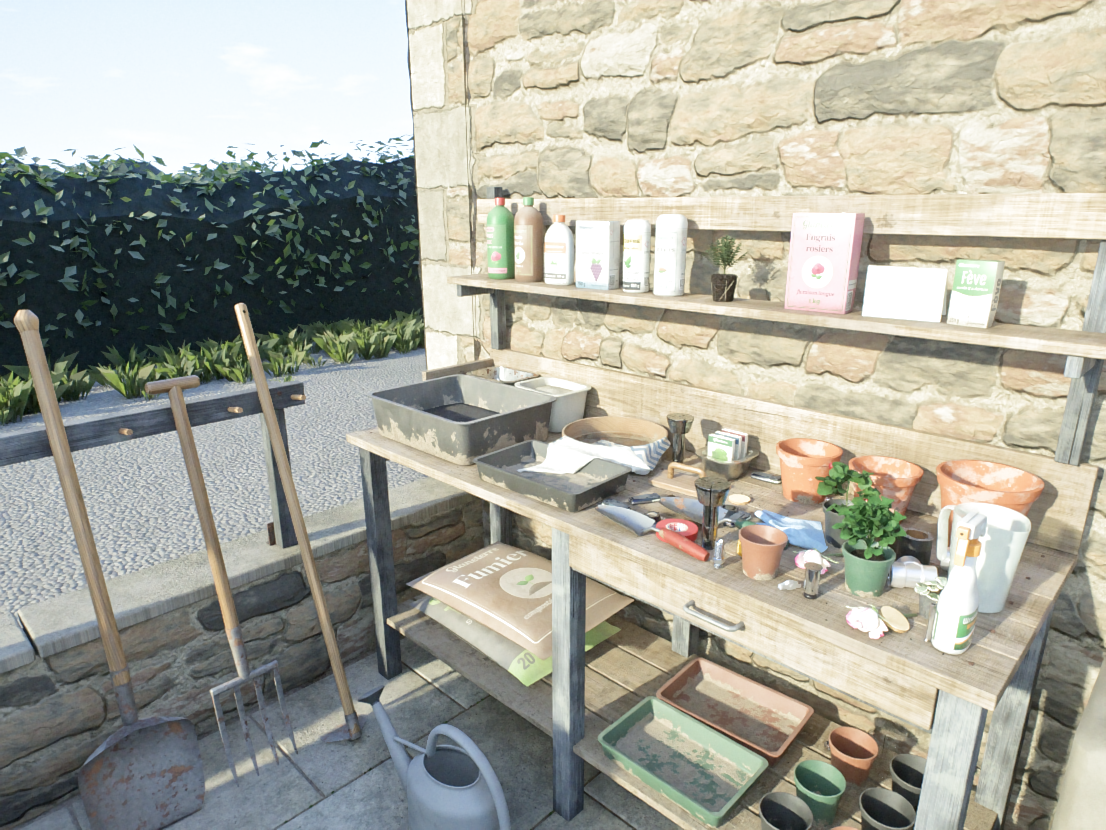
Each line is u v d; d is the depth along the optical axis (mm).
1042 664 1577
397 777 2038
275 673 2090
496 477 1795
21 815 1883
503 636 2091
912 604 1270
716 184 1877
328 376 6852
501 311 2498
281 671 2358
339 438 5028
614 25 1994
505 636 2061
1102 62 1283
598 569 1591
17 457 1711
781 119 1716
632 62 1966
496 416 1947
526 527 2720
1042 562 1418
